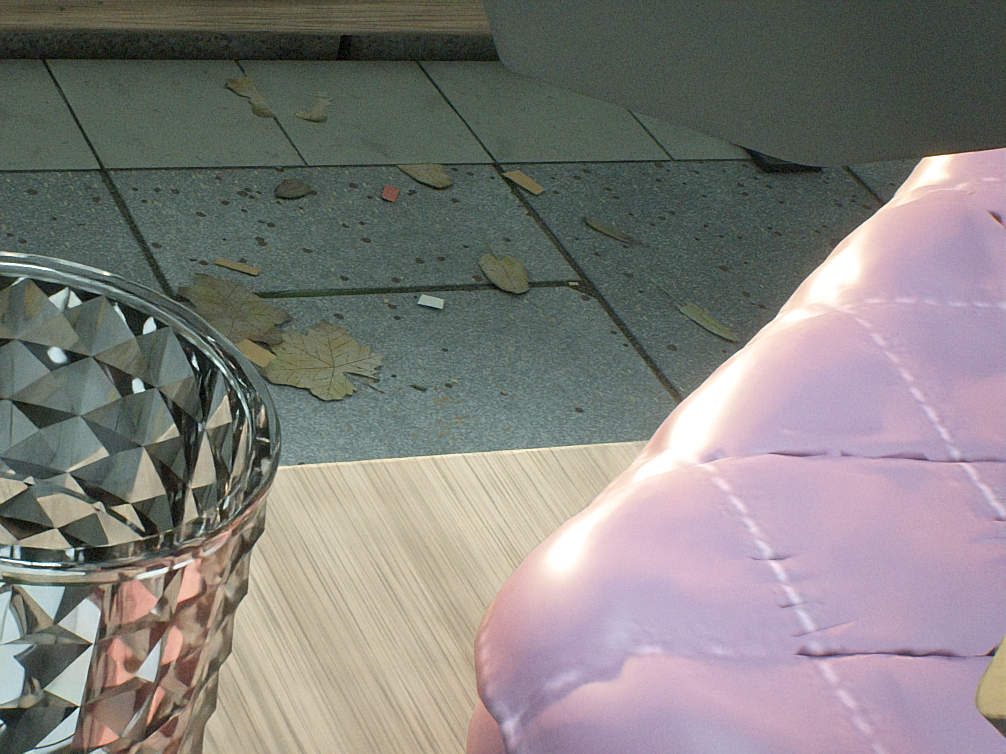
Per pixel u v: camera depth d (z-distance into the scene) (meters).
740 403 0.300
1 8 1.317
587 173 2.218
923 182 0.376
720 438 0.294
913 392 0.310
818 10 0.118
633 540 0.270
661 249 2.126
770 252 2.162
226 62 2.254
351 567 0.456
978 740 0.254
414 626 0.445
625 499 0.278
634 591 0.260
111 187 2.028
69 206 1.985
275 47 2.273
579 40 0.136
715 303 2.065
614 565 0.264
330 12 1.397
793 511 0.281
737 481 0.284
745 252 2.152
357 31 1.413
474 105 2.283
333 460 1.762
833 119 0.123
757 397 0.300
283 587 0.447
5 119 2.080
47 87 2.143
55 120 2.096
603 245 2.111
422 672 0.434
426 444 1.803
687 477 0.285
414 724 0.422
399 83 2.290
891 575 0.273
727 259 2.135
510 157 2.210
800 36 0.121
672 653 0.255
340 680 0.428
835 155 0.125
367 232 2.047
